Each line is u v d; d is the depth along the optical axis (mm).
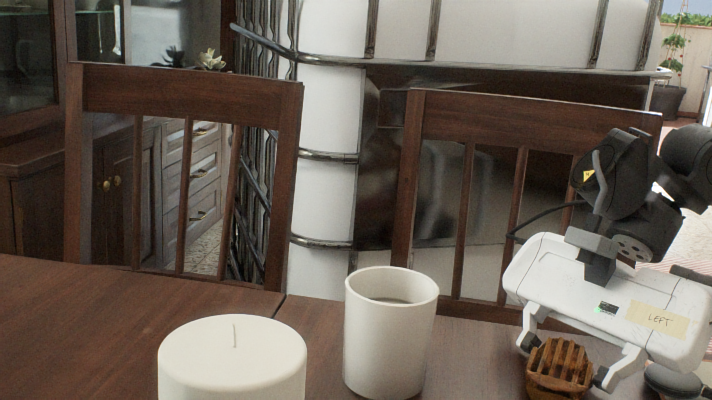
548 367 648
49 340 629
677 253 3246
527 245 705
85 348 620
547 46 1574
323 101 1483
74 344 625
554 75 1564
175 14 2767
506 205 1632
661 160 628
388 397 568
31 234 1670
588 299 636
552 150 1060
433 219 1582
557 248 684
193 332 352
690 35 7450
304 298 754
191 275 1130
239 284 1110
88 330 652
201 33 3037
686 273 611
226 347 340
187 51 2920
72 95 1077
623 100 1642
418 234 1583
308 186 1555
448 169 1553
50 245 1758
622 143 630
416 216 1566
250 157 2120
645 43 1629
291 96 1035
